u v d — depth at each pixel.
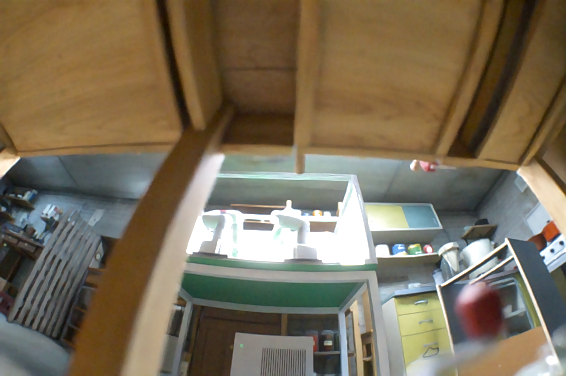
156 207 0.218
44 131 0.340
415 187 2.416
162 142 0.370
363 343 1.527
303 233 1.087
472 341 0.925
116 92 0.296
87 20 0.204
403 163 2.174
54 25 0.194
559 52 0.175
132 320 0.132
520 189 1.812
